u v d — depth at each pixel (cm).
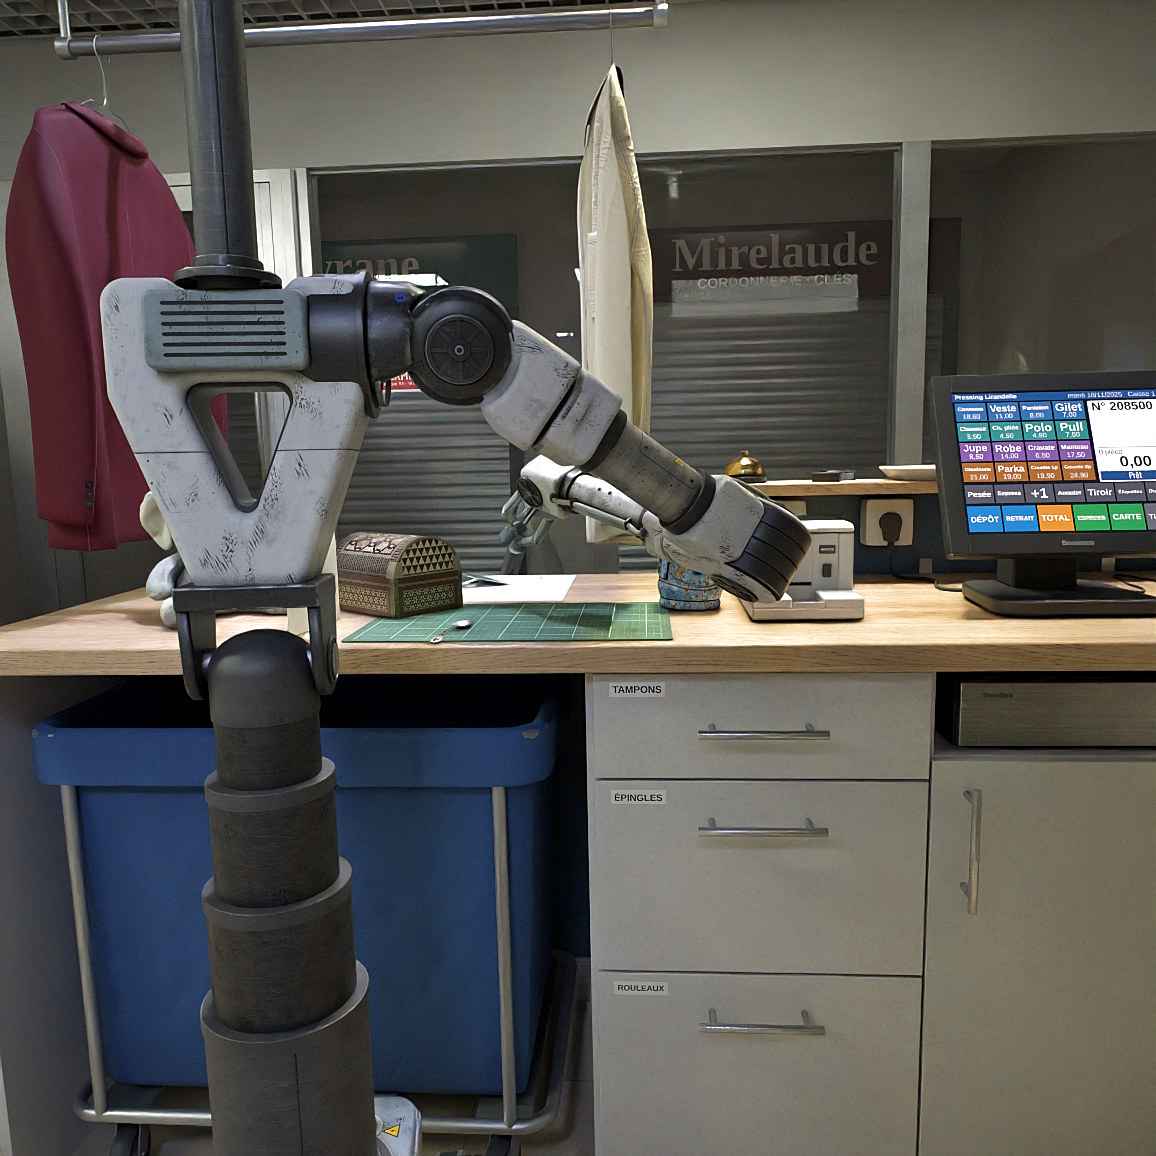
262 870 85.6
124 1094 151.0
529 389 86.0
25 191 140.0
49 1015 151.3
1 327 362.8
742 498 95.9
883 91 329.3
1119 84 323.9
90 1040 142.9
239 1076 86.6
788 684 121.6
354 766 133.1
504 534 151.9
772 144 334.3
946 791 122.2
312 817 87.5
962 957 125.3
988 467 136.9
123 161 160.7
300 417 83.2
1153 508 133.4
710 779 125.0
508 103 338.3
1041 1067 126.9
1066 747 125.5
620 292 132.4
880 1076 128.6
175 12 334.8
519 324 85.7
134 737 134.9
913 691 120.6
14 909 143.2
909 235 335.6
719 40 330.5
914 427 345.2
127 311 80.8
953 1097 128.3
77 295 141.3
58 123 145.1
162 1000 145.7
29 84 348.7
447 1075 145.0
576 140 338.6
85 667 125.1
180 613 83.5
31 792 147.5
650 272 140.6
